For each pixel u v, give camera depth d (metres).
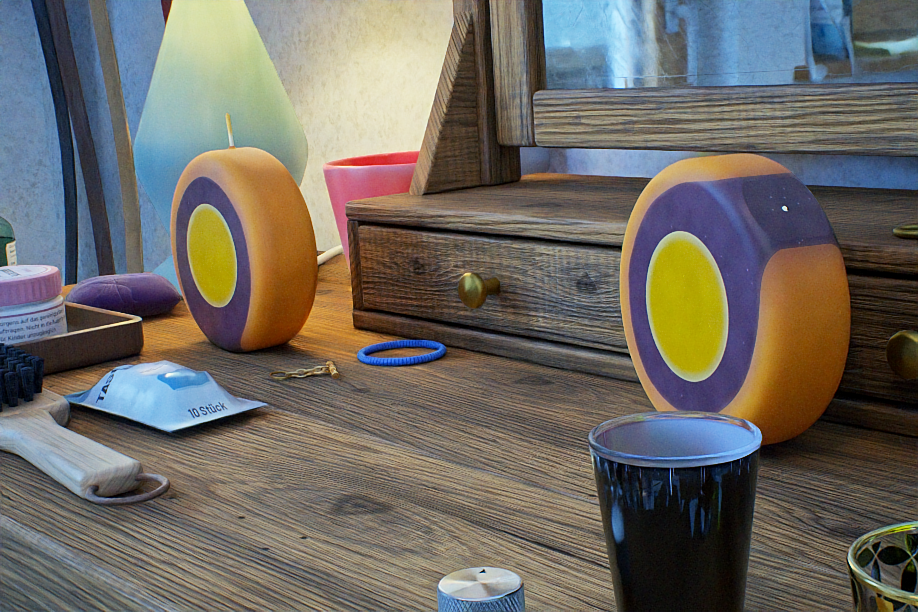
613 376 0.700
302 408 0.682
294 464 0.590
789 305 0.511
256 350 0.822
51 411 0.662
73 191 1.555
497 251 0.751
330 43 1.194
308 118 1.238
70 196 1.565
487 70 0.874
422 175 0.863
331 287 1.023
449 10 1.068
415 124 1.123
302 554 0.484
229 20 1.000
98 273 1.621
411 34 1.108
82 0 1.536
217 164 0.793
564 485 0.541
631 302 0.603
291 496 0.548
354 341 0.830
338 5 1.176
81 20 1.546
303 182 1.261
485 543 0.484
